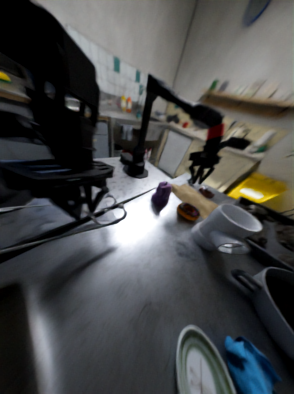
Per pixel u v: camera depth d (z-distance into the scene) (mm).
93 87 150
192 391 218
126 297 264
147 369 221
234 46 1912
